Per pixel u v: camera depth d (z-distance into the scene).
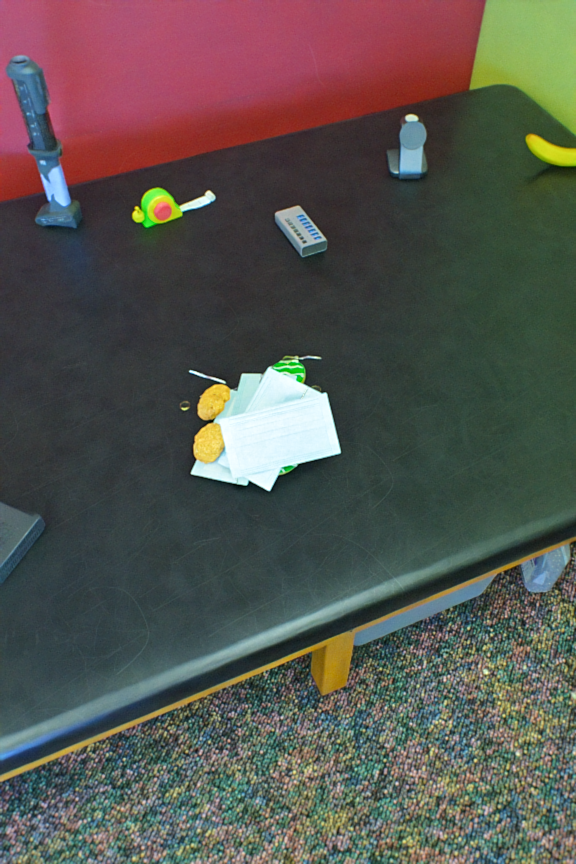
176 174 1.741
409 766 1.414
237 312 1.458
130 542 1.150
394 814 1.364
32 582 1.110
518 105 1.919
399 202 1.671
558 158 1.720
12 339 1.416
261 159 1.776
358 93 2.106
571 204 1.664
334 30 1.939
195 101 1.931
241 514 1.179
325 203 1.670
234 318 1.448
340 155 1.785
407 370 1.364
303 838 1.341
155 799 1.381
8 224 1.630
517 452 1.250
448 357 1.383
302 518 1.174
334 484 1.213
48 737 0.984
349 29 1.954
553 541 1.189
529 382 1.345
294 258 1.556
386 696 1.494
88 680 1.020
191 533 1.159
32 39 1.671
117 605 1.087
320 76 2.020
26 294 1.493
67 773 1.409
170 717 1.471
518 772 1.406
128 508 1.187
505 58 2.054
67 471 1.231
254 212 1.651
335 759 1.422
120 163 1.976
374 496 1.199
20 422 1.294
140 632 1.062
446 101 1.933
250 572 1.118
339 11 1.907
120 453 1.253
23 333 1.426
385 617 1.229
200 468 1.217
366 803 1.375
